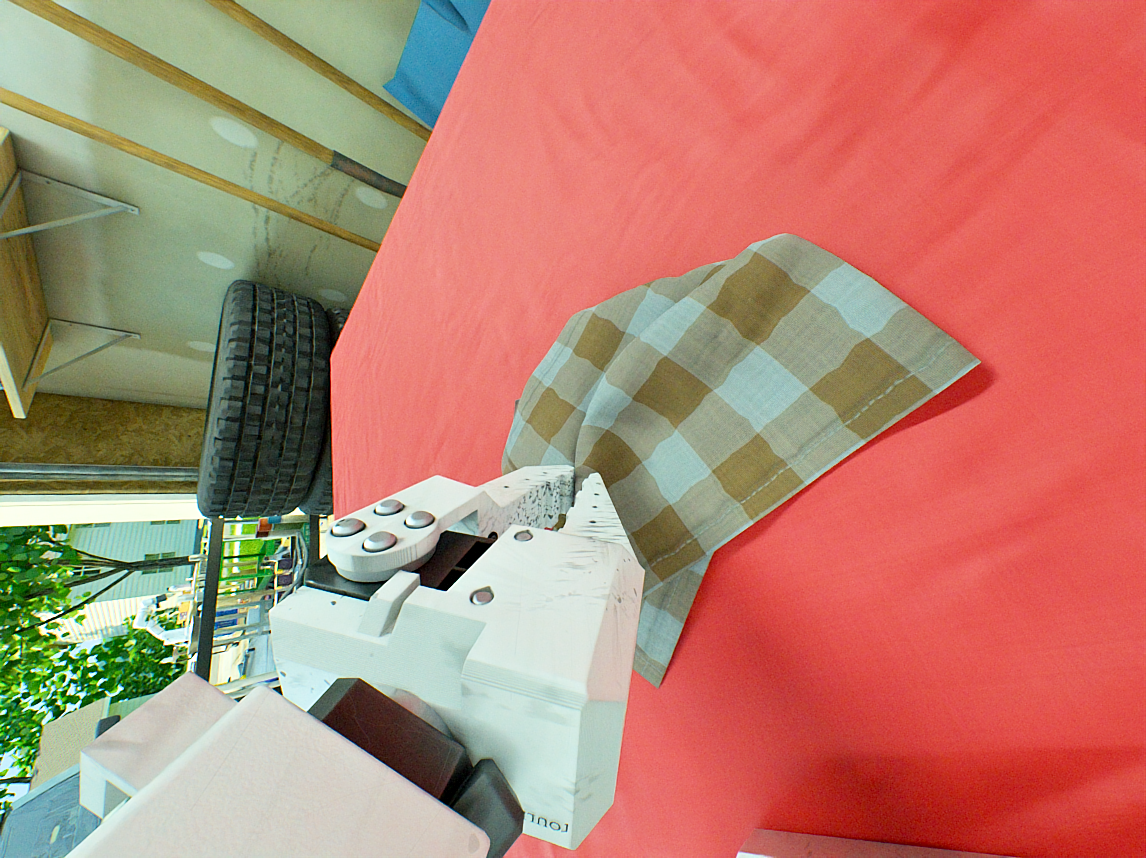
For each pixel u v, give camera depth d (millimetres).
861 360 116
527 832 67
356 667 66
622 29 218
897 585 111
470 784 54
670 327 142
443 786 53
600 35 231
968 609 101
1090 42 96
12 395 1047
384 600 71
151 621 4434
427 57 888
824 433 126
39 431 1328
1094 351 91
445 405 327
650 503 160
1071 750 88
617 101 215
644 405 157
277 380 977
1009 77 106
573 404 189
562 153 246
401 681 64
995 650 97
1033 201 100
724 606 146
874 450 118
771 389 134
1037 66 102
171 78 770
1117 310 89
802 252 121
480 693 59
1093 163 94
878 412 115
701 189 171
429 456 339
